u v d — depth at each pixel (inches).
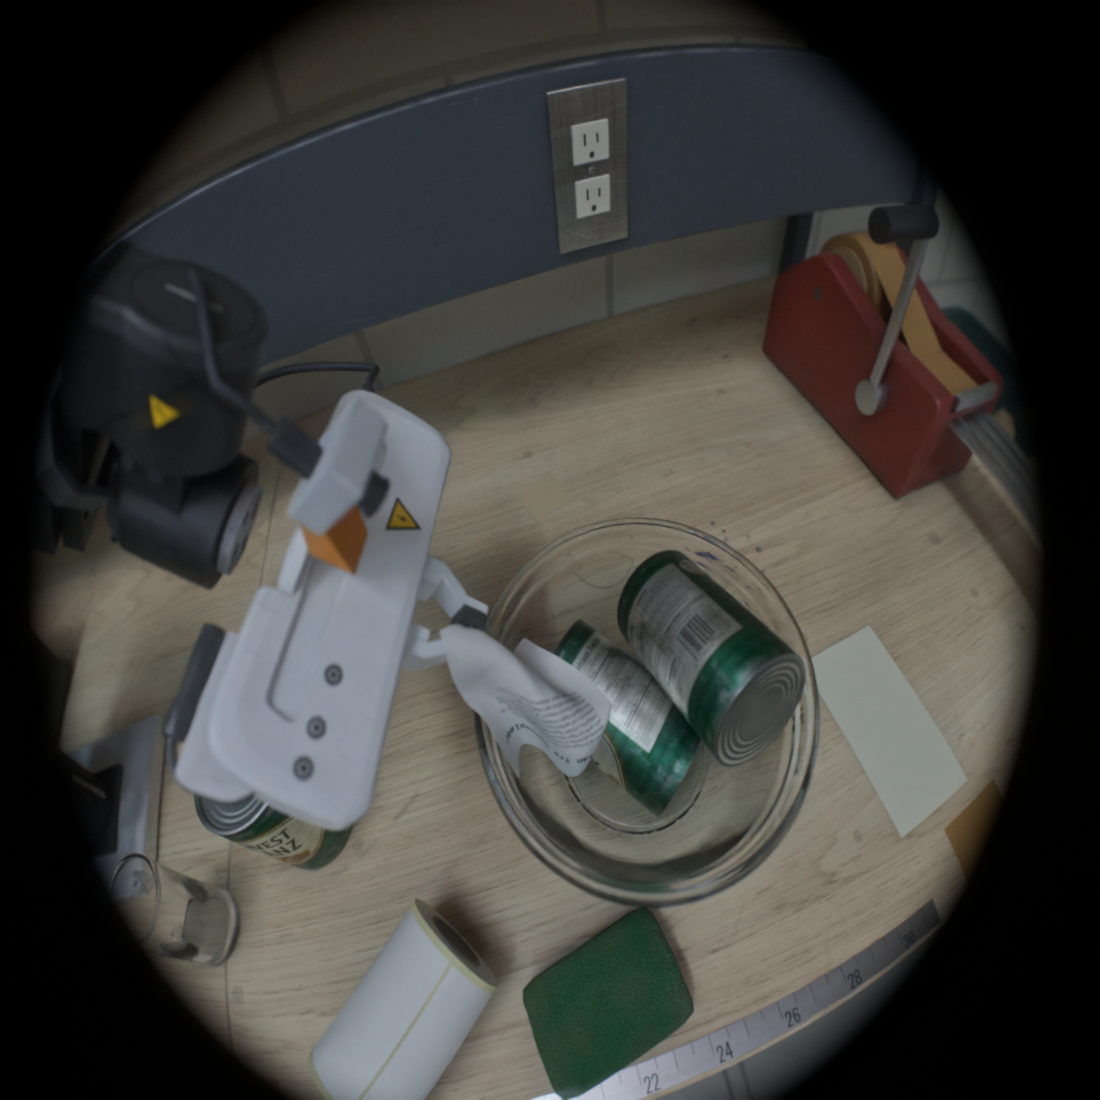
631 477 20.87
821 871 11.69
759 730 10.28
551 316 28.41
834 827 12.23
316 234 13.77
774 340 23.11
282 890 13.33
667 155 14.82
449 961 9.68
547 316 28.34
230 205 12.42
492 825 13.77
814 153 15.59
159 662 18.91
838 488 18.86
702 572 12.18
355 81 18.20
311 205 13.18
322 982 11.82
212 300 6.34
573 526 19.77
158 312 5.48
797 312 20.83
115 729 17.26
